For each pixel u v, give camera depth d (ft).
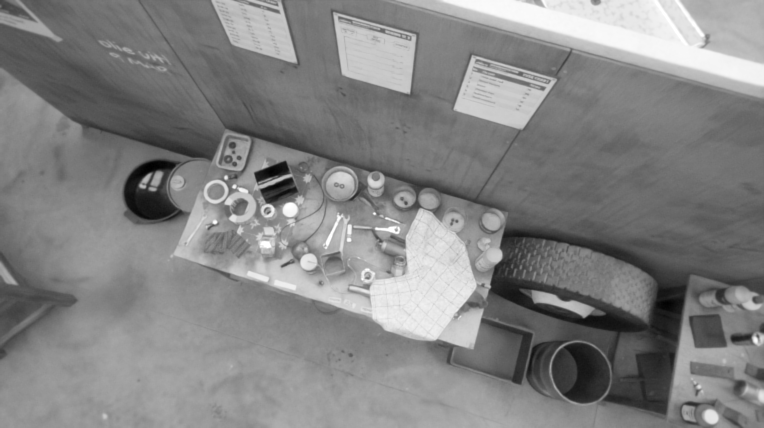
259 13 4.511
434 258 7.021
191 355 9.519
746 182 4.758
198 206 7.340
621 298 7.318
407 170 7.133
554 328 9.696
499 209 7.512
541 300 8.324
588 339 9.653
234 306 9.745
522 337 9.629
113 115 8.994
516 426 9.264
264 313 9.718
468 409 9.327
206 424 9.228
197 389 9.373
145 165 10.167
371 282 6.920
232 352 9.537
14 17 6.246
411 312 6.938
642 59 3.644
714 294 6.913
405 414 9.296
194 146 9.302
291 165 7.501
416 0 3.768
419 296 6.981
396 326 6.940
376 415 9.287
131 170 10.399
